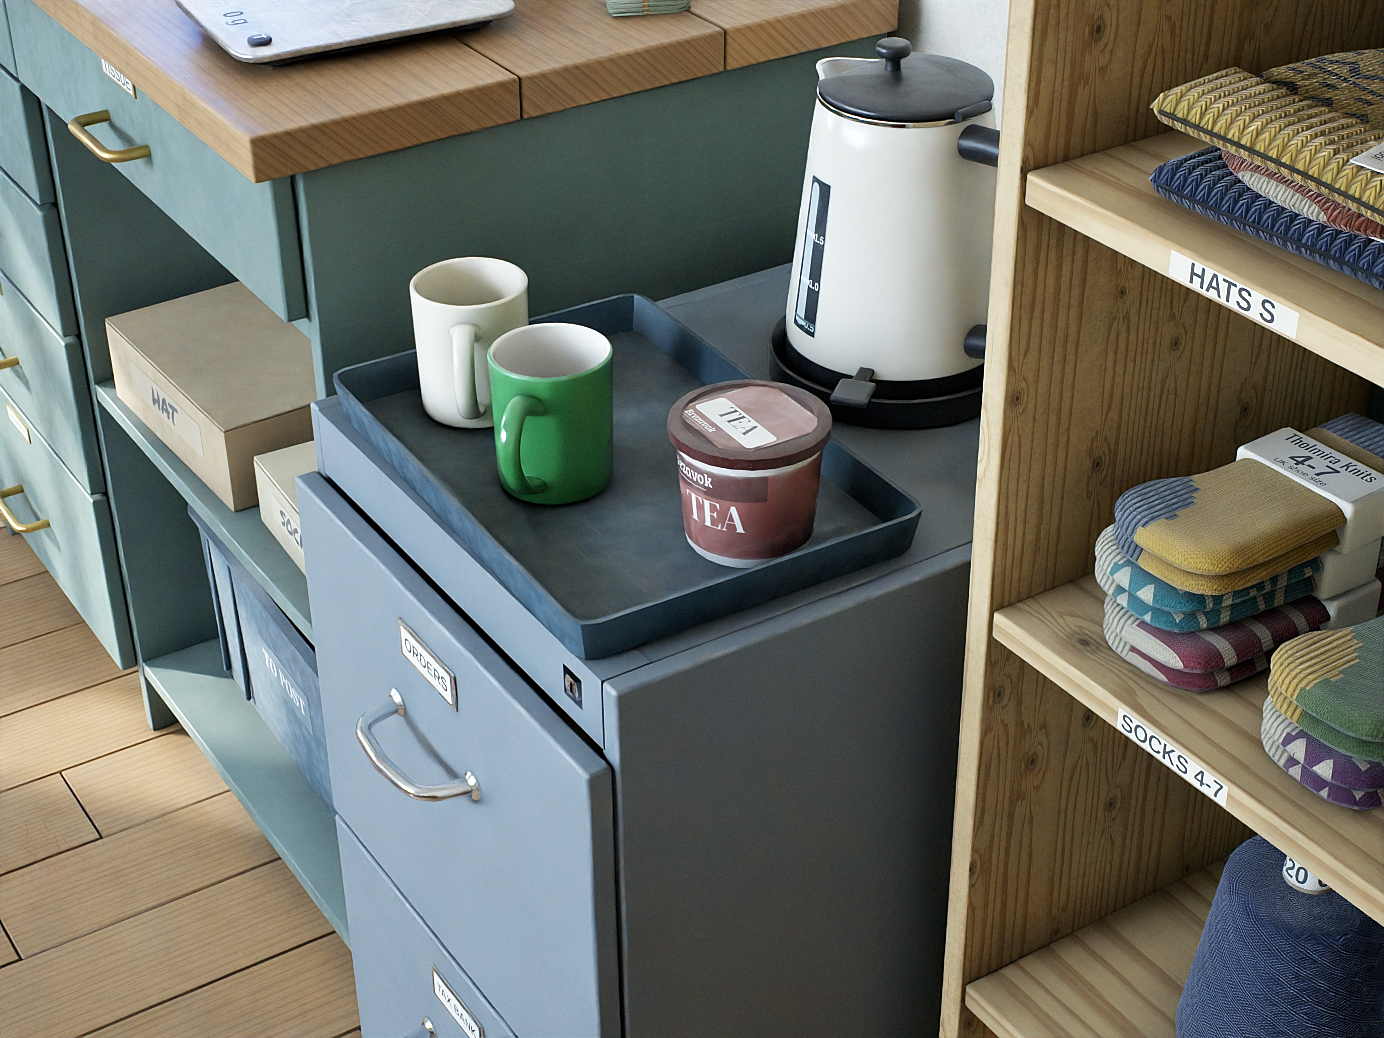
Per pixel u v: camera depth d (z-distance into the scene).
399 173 1.572
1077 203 1.141
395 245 1.597
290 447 1.946
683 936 1.393
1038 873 1.463
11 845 2.254
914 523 1.377
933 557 1.385
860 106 1.446
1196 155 1.125
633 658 1.295
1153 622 1.233
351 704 1.625
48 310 2.176
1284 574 1.238
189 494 2.014
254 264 1.610
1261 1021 1.331
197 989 2.078
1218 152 1.128
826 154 1.477
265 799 2.166
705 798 1.347
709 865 1.377
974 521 1.298
